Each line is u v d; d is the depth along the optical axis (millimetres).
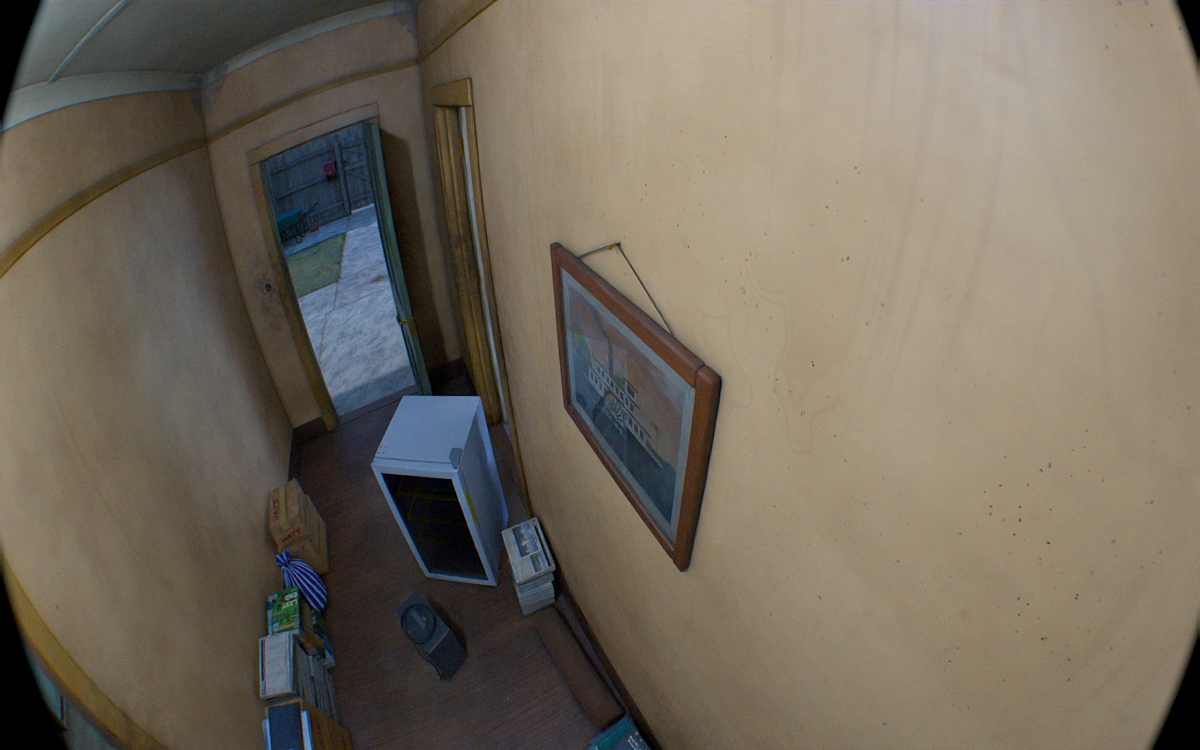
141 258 876
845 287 334
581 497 1269
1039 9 96
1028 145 146
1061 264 143
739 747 736
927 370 272
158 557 686
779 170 365
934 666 278
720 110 407
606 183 659
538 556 1901
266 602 1451
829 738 449
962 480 250
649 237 595
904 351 290
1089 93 83
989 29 142
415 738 1393
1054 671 130
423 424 1857
